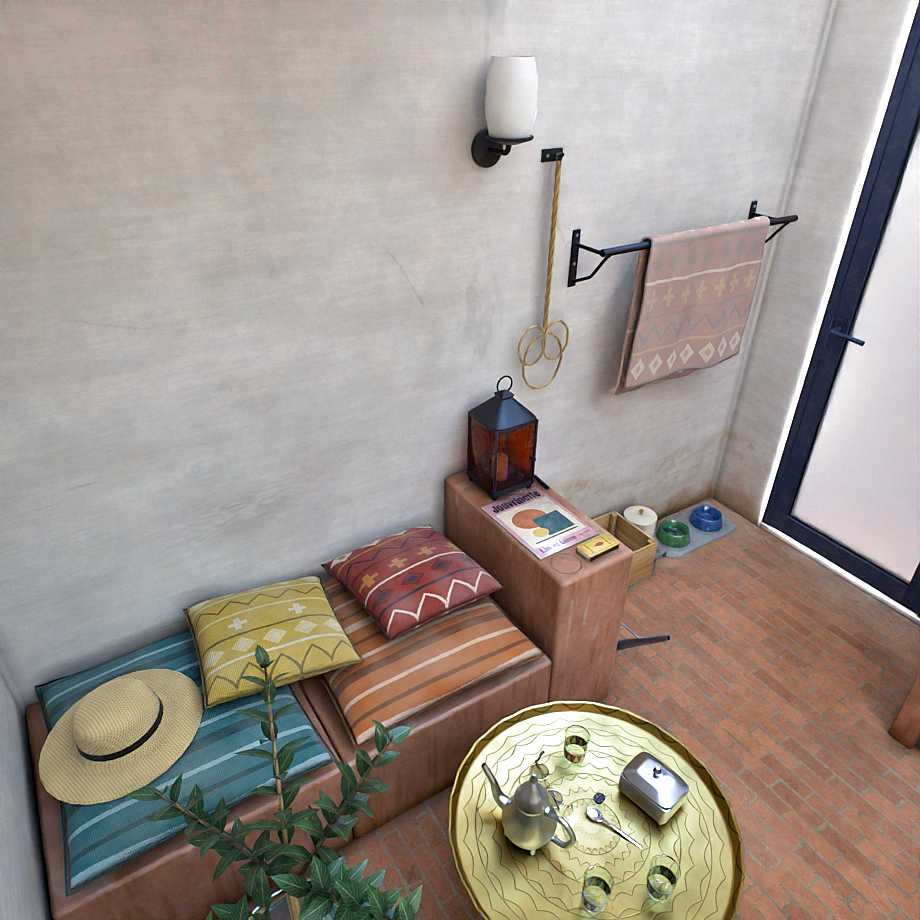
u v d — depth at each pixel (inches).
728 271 88.14
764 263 102.83
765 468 114.07
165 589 73.55
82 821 57.32
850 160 89.61
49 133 50.62
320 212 63.93
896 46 81.75
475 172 70.53
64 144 51.40
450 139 67.45
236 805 62.10
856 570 105.62
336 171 62.99
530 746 63.74
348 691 68.86
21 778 61.56
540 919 51.42
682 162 84.95
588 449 100.78
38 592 66.20
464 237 73.34
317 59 57.90
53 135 50.80
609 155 78.55
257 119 57.55
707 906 52.32
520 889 53.19
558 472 99.53
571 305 85.99
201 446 68.26
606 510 110.26
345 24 57.81
